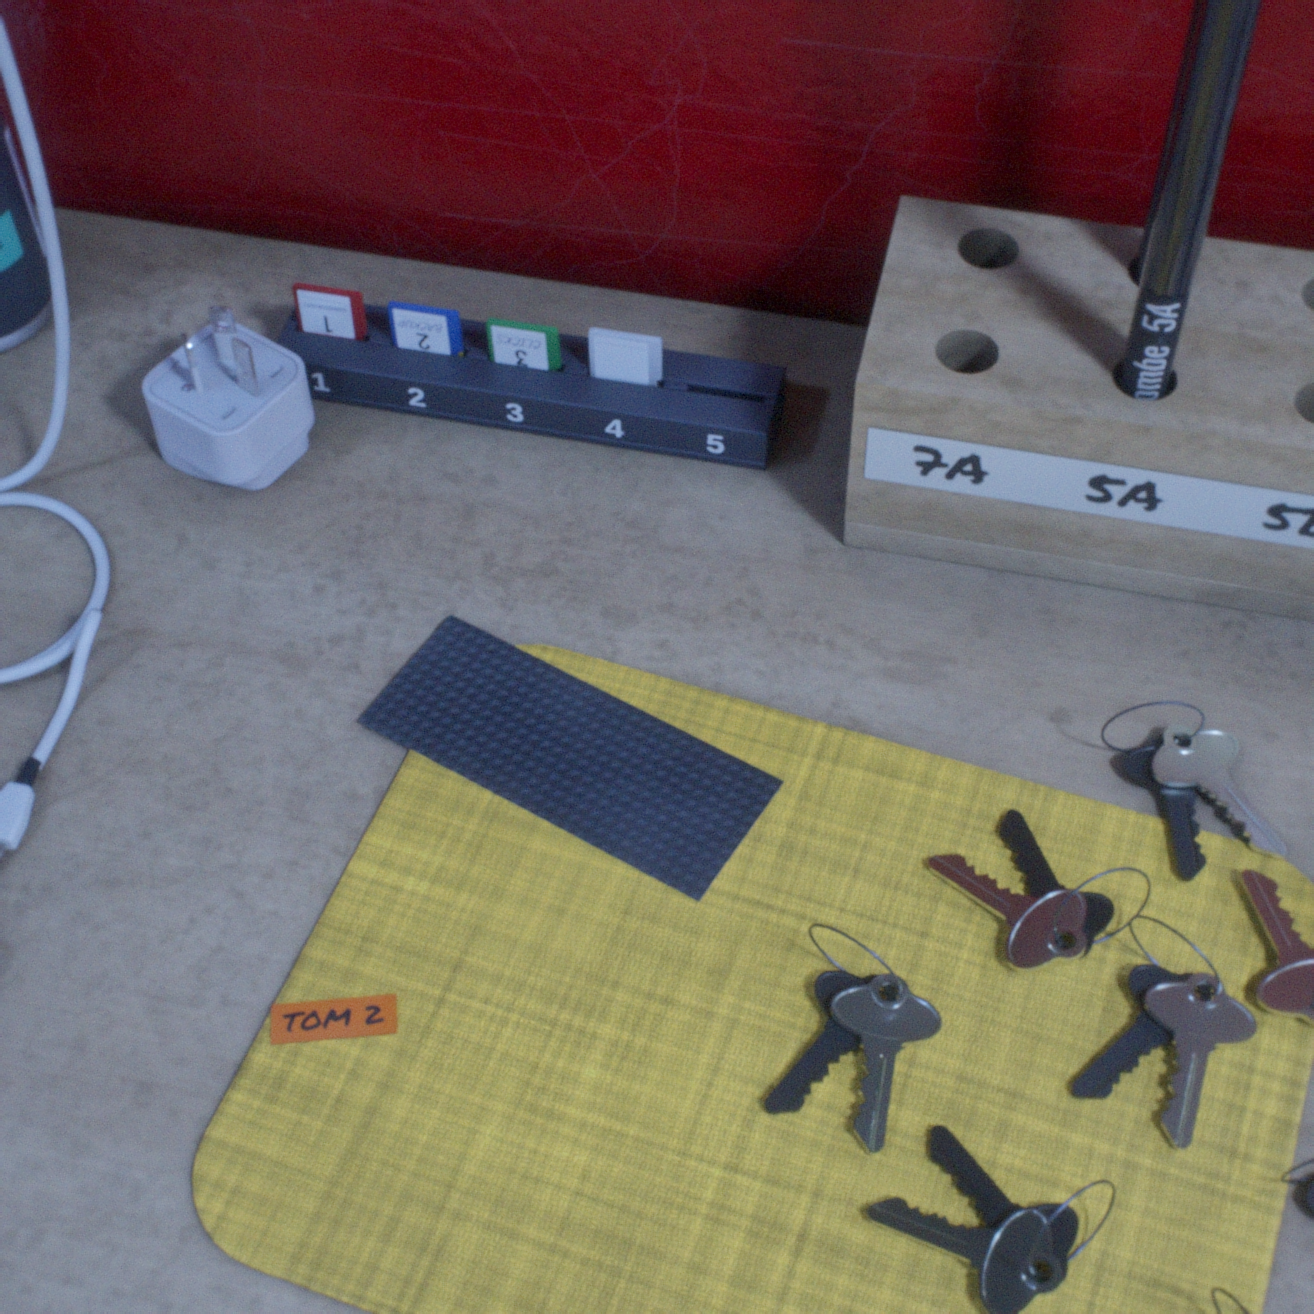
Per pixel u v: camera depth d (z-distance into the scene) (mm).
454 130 731
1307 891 596
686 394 697
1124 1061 563
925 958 586
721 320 743
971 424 624
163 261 768
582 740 632
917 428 630
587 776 624
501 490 697
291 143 753
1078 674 646
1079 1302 526
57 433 686
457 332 702
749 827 612
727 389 699
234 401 680
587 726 635
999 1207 538
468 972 586
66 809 623
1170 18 633
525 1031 575
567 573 675
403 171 751
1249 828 605
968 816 614
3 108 772
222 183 776
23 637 663
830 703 642
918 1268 532
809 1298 528
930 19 652
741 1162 550
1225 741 625
